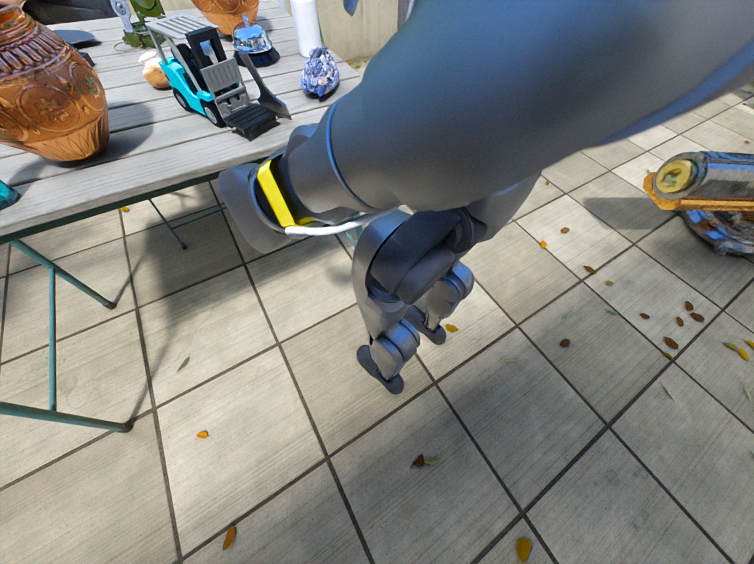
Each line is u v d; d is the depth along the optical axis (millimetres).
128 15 464
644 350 1003
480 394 896
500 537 714
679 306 1108
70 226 1186
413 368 931
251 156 356
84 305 997
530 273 1162
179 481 743
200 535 689
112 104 395
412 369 929
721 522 748
